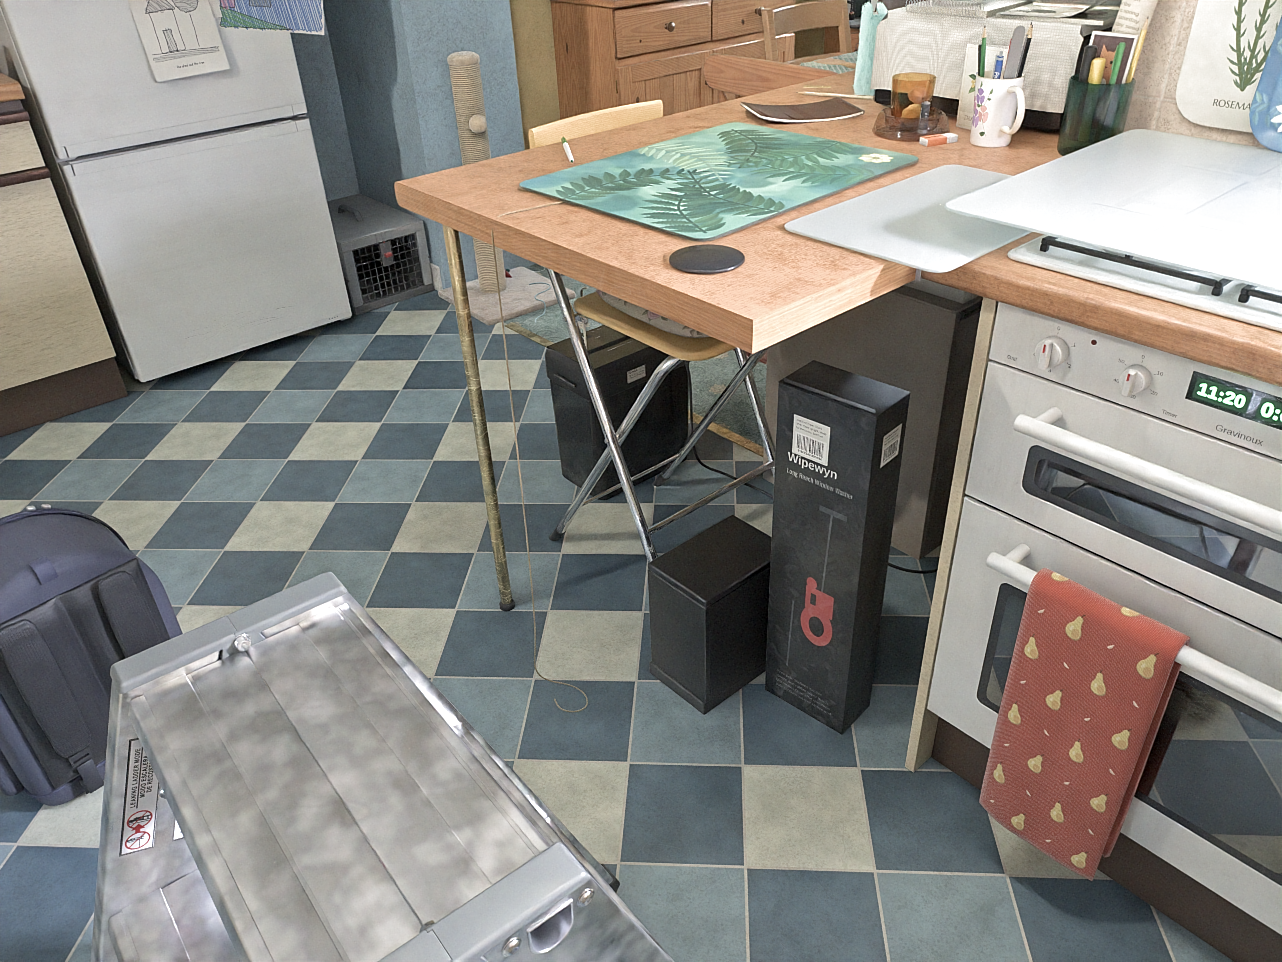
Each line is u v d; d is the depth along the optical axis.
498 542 1.941
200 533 2.314
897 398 1.403
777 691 1.795
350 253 3.290
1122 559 1.178
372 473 2.515
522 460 2.543
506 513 2.340
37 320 2.645
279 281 3.066
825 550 1.548
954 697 1.495
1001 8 1.632
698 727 1.748
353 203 3.619
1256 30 1.351
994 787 1.403
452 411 2.782
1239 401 1.001
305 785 0.726
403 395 2.876
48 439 2.727
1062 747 1.275
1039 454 1.210
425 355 3.104
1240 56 1.378
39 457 2.644
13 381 2.665
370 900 0.644
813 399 1.428
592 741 1.729
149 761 0.768
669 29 3.724
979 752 1.574
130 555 1.593
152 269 2.800
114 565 1.559
